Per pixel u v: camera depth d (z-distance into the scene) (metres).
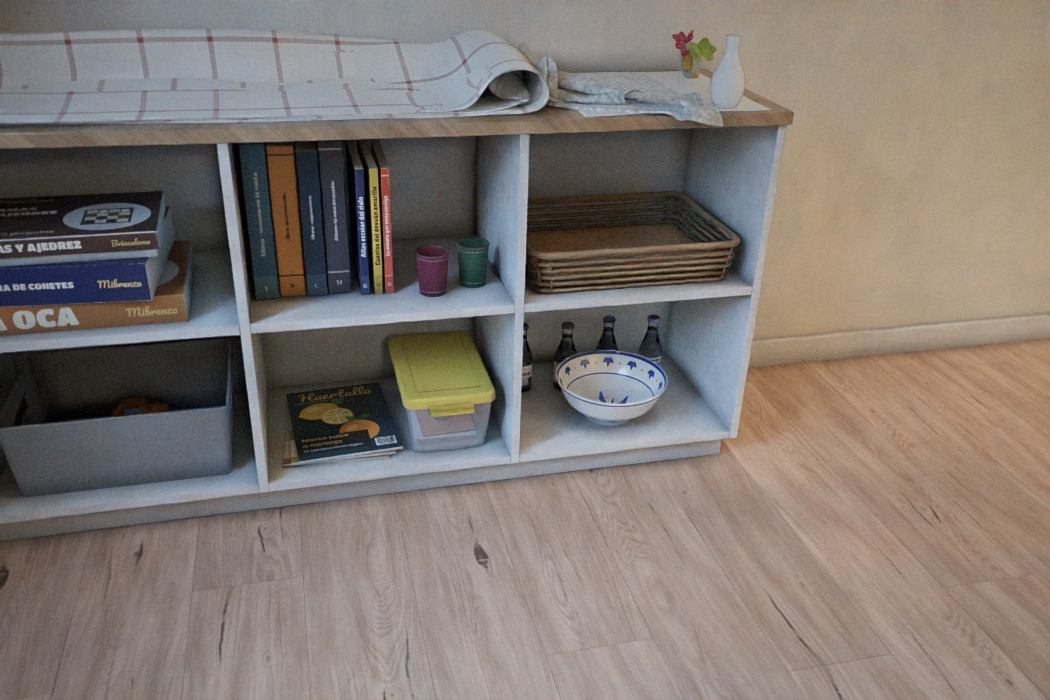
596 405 1.989
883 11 2.153
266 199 1.695
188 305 1.720
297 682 1.511
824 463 2.115
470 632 1.618
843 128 2.265
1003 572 1.807
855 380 2.465
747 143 1.884
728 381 2.061
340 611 1.654
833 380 2.461
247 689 1.496
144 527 1.843
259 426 1.783
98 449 1.773
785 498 1.992
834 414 2.307
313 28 1.873
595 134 2.094
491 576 1.745
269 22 1.849
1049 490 2.053
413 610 1.661
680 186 2.205
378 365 2.226
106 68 1.689
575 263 1.819
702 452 2.120
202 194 1.946
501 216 1.848
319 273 1.783
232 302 1.768
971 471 2.107
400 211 2.066
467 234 2.129
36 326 1.623
